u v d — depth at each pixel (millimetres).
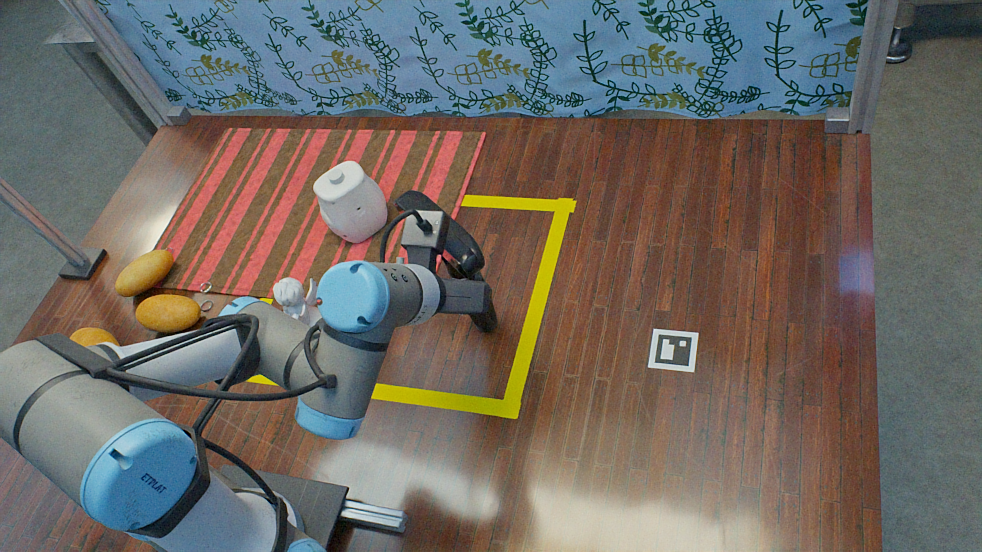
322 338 694
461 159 1247
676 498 852
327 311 669
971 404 1671
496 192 1191
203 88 1433
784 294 973
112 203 1389
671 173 1134
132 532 551
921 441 1649
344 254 1180
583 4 1082
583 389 957
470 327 1051
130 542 973
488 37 1175
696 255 1038
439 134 1295
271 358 717
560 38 1131
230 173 1358
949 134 2110
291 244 1218
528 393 971
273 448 1008
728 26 1048
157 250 1215
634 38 1117
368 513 906
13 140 3147
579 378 967
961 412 1666
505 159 1230
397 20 1192
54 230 1234
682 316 987
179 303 1141
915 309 1830
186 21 1312
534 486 897
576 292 1046
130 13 1324
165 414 1080
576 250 1089
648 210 1102
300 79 1342
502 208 1168
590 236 1098
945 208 1975
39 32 3650
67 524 1010
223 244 1254
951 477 1593
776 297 973
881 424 1688
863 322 926
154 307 1140
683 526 833
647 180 1136
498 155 1239
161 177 1402
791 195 1061
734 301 983
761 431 875
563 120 1253
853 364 898
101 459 496
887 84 2268
